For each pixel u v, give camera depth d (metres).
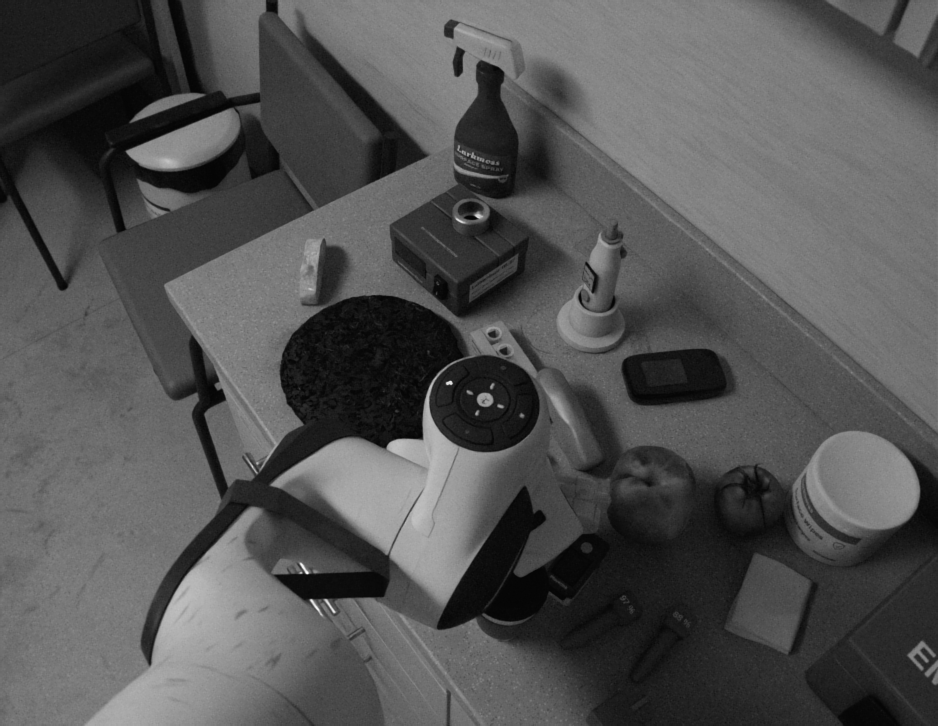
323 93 1.326
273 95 1.512
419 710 1.202
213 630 0.346
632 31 0.877
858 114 0.702
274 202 1.676
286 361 0.915
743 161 0.843
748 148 0.829
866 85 0.681
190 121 1.574
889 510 0.747
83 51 1.976
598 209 1.060
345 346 0.922
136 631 1.645
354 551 0.506
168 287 0.994
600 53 0.935
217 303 0.981
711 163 0.882
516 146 1.038
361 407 0.879
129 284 1.545
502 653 0.757
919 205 0.697
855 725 0.677
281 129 1.536
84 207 2.329
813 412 0.917
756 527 0.792
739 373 0.945
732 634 0.771
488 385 0.534
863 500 0.753
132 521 1.784
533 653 0.758
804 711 0.730
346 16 1.389
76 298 2.136
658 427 0.901
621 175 0.995
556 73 1.018
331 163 1.390
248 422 1.130
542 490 0.650
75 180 2.393
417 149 1.424
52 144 2.486
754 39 0.753
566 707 0.730
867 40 0.658
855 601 0.791
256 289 0.995
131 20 1.846
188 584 0.392
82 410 1.941
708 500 0.852
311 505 0.537
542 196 1.099
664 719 0.725
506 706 0.730
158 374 1.443
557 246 1.048
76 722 1.534
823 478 0.766
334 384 0.894
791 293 0.880
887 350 0.807
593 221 1.075
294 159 1.530
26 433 1.900
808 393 0.908
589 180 1.045
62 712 1.543
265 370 0.928
